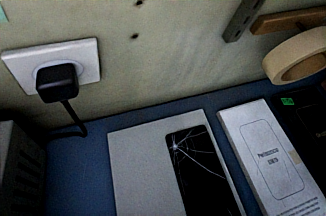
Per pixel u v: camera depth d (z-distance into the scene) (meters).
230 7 0.244
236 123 0.383
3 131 0.218
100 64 0.260
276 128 0.384
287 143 0.369
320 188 0.346
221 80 0.413
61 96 0.218
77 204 0.306
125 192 0.312
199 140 0.365
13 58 0.196
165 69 0.316
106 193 0.317
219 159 0.351
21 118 0.310
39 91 0.201
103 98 0.333
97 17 0.200
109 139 0.356
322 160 0.356
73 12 0.188
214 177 0.333
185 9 0.225
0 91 0.246
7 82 0.237
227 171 0.341
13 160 0.219
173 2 0.212
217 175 0.335
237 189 0.335
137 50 0.259
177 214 0.302
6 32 0.184
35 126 0.343
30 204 0.255
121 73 0.290
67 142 0.356
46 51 0.202
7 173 0.204
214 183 0.328
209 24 0.258
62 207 0.303
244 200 0.327
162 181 0.325
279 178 0.334
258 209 0.321
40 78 0.205
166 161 0.343
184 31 0.255
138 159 0.341
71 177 0.326
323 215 0.309
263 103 0.413
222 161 0.350
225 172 0.340
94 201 0.310
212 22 0.257
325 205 0.317
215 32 0.276
